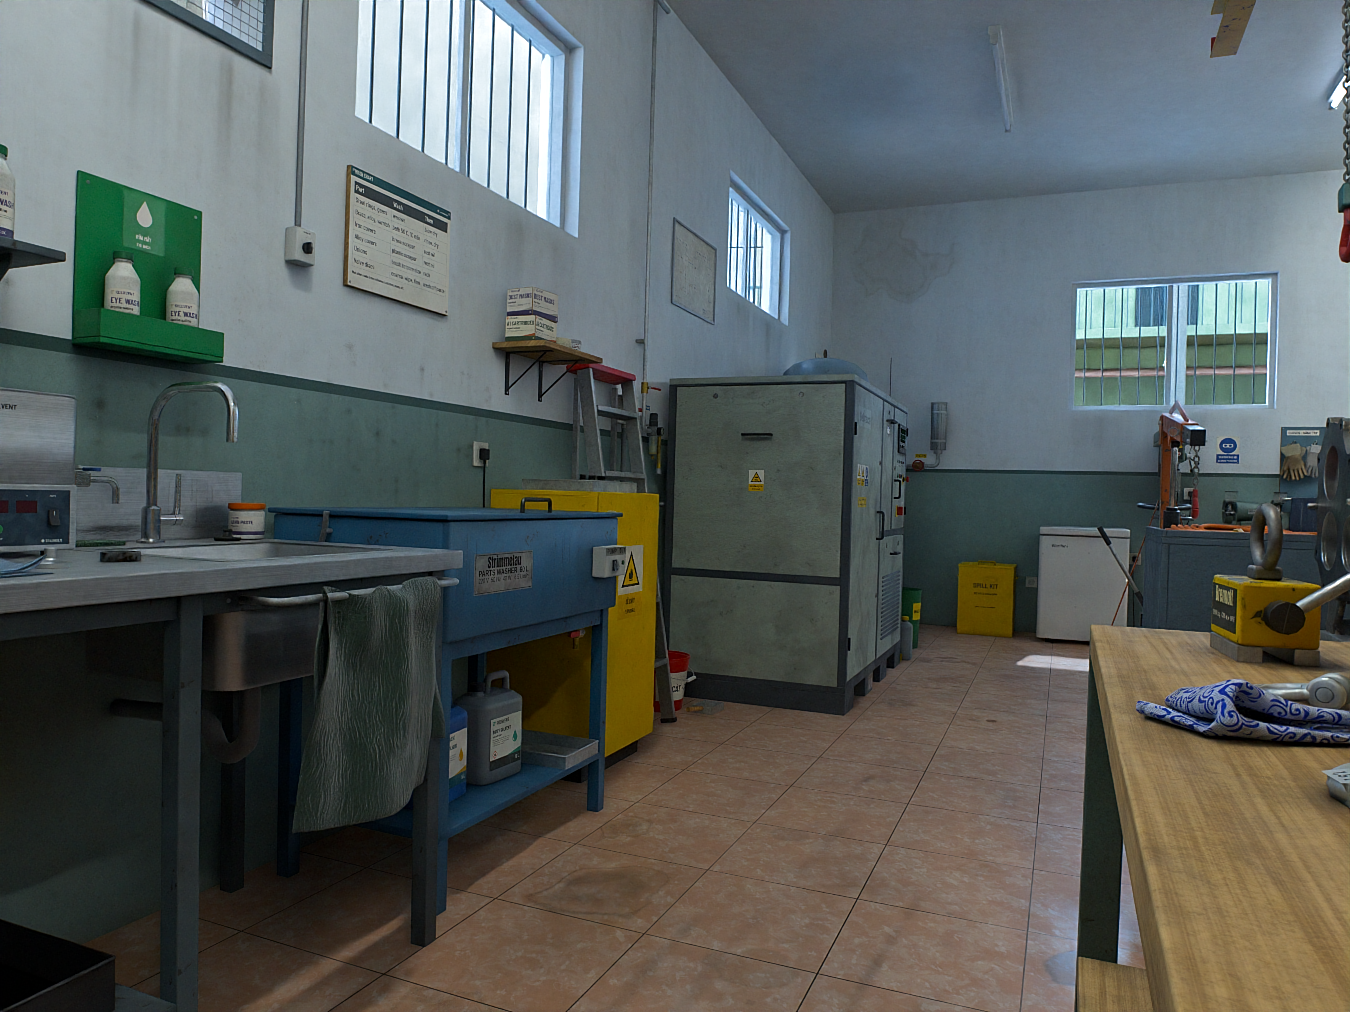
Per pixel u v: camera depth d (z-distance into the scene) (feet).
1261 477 21.600
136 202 6.481
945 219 24.474
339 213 8.367
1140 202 22.621
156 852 6.824
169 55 6.716
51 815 6.085
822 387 14.009
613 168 13.324
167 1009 4.548
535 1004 5.771
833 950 6.583
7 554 5.043
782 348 21.425
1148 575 7.445
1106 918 3.219
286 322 7.840
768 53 16.474
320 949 6.369
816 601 14.046
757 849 8.472
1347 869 1.081
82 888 6.294
